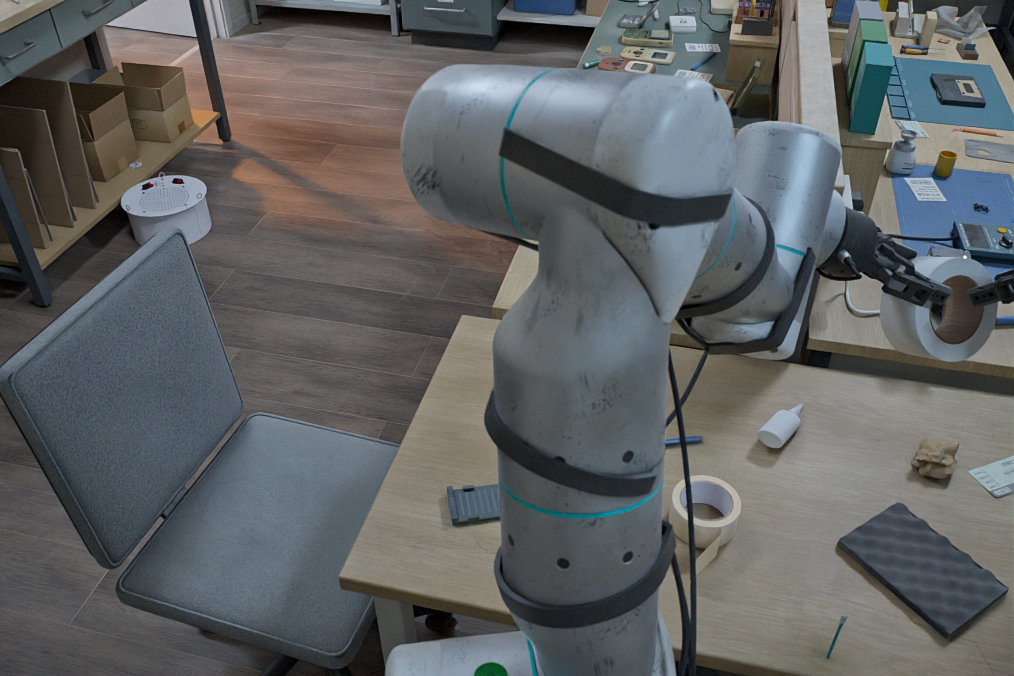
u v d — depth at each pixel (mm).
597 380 478
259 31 4815
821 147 801
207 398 1630
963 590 1106
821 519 1208
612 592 537
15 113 2777
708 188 470
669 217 441
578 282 473
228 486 1622
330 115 3967
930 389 1414
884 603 1103
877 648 1054
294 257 3066
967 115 2187
